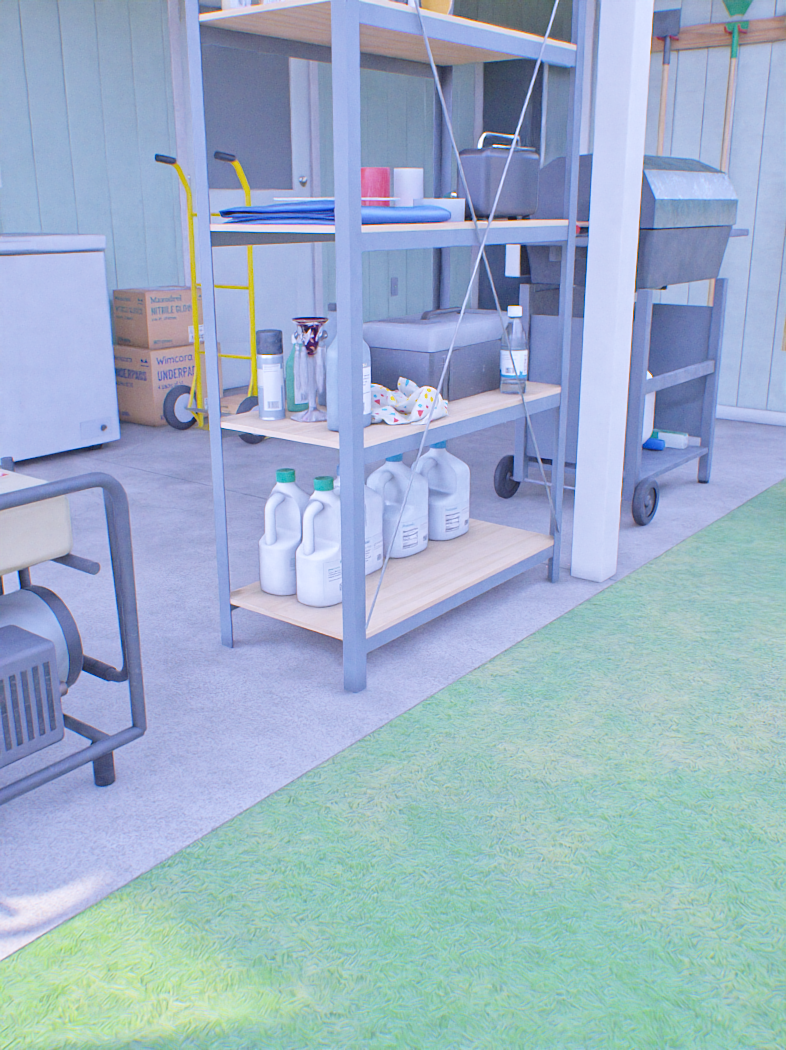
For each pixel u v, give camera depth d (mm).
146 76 4762
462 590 2362
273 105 5440
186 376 4715
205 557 2917
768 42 4281
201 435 4462
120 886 1511
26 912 1455
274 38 2126
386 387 2368
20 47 4257
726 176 3385
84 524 3223
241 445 4274
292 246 5721
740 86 4390
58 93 4428
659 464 3384
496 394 2466
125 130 4726
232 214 2059
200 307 4753
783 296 4485
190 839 1621
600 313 2526
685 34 4457
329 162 5819
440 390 2325
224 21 1937
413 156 6398
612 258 2473
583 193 3042
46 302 3829
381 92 6058
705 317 3534
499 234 2216
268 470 3870
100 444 4215
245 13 1863
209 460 4025
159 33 4776
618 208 2434
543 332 3260
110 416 4151
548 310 3425
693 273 3280
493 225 2191
